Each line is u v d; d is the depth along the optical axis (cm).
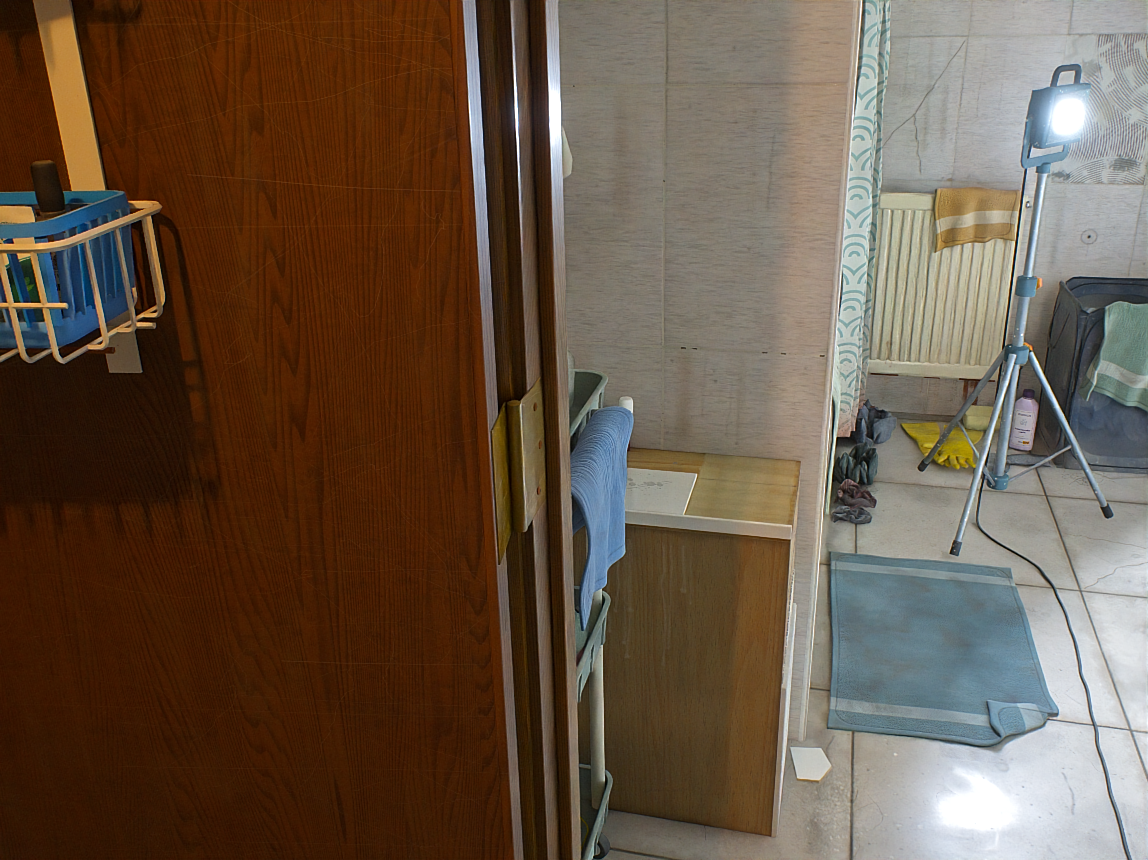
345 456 68.5
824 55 151.3
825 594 246.1
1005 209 311.7
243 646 75.6
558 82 71.1
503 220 68.8
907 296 329.7
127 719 79.6
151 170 62.5
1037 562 257.2
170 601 74.8
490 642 72.9
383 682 75.3
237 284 64.7
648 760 176.0
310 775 79.6
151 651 76.8
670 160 162.8
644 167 164.2
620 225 168.7
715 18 153.2
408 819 80.2
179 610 75.0
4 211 55.5
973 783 186.1
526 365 73.0
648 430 181.4
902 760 192.2
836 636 228.9
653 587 162.7
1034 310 327.2
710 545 157.3
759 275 166.0
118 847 85.1
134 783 82.1
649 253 169.3
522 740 84.8
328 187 61.6
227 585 73.6
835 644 226.1
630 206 167.1
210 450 69.5
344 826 81.3
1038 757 191.9
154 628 75.9
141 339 66.9
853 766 191.4
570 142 165.7
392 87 58.9
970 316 327.1
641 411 180.3
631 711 173.0
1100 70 298.3
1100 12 292.0
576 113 163.7
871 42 273.2
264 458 69.3
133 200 63.4
